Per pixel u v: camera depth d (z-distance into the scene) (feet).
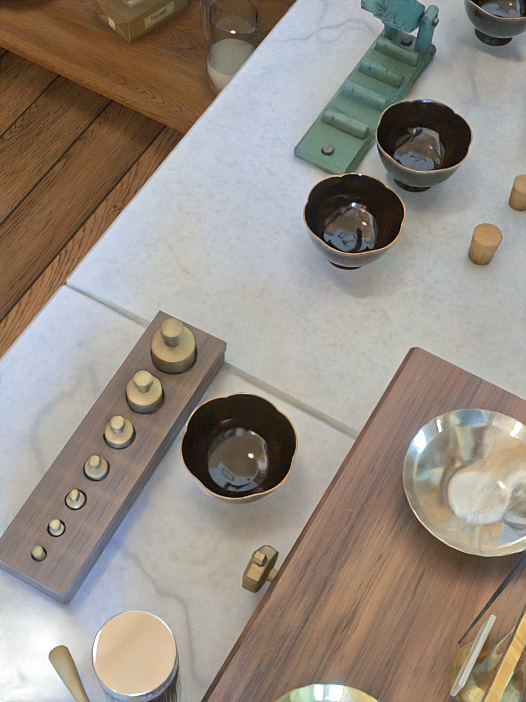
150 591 2.417
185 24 6.753
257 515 2.519
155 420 2.528
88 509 2.408
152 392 2.516
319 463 2.594
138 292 2.828
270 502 2.537
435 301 2.847
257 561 2.263
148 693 1.833
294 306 2.823
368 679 2.102
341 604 2.177
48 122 7.079
